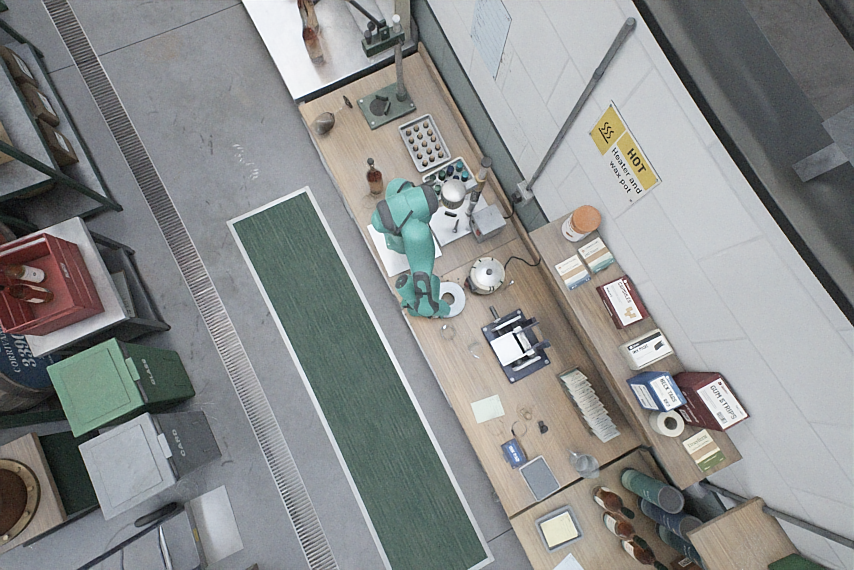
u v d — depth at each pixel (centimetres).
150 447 226.8
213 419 287.3
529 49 148.0
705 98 96.8
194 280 312.3
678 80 101.7
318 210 310.2
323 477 282.7
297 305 299.4
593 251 155.6
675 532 181.8
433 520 279.5
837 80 330.5
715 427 133.0
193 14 331.2
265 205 310.2
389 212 147.1
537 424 206.2
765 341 114.5
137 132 316.7
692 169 108.9
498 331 203.3
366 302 300.5
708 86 97.0
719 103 96.4
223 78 324.4
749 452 143.3
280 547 276.3
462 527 279.2
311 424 287.5
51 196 296.0
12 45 311.1
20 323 233.1
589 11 116.9
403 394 291.1
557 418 206.7
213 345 294.6
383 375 292.7
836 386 103.4
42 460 242.1
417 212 148.8
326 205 311.2
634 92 114.5
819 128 95.7
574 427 206.3
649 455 207.0
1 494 228.3
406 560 275.9
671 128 109.0
